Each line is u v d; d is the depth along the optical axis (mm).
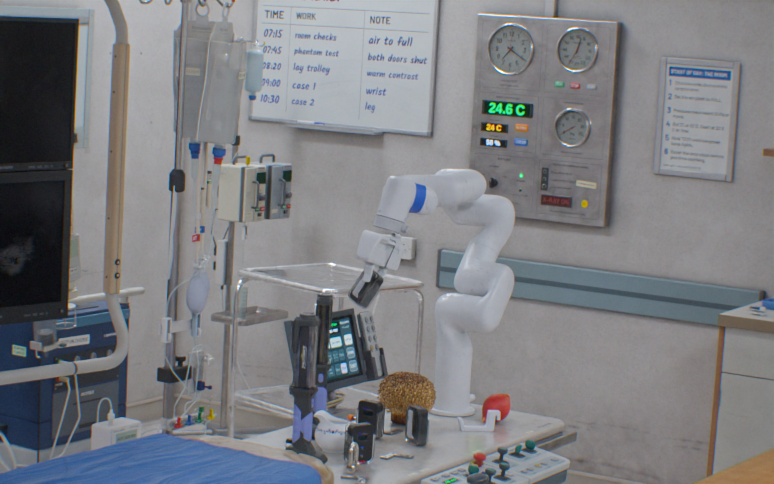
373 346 4974
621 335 6924
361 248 4412
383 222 4467
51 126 4418
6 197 4336
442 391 4739
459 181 4673
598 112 6854
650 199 6820
